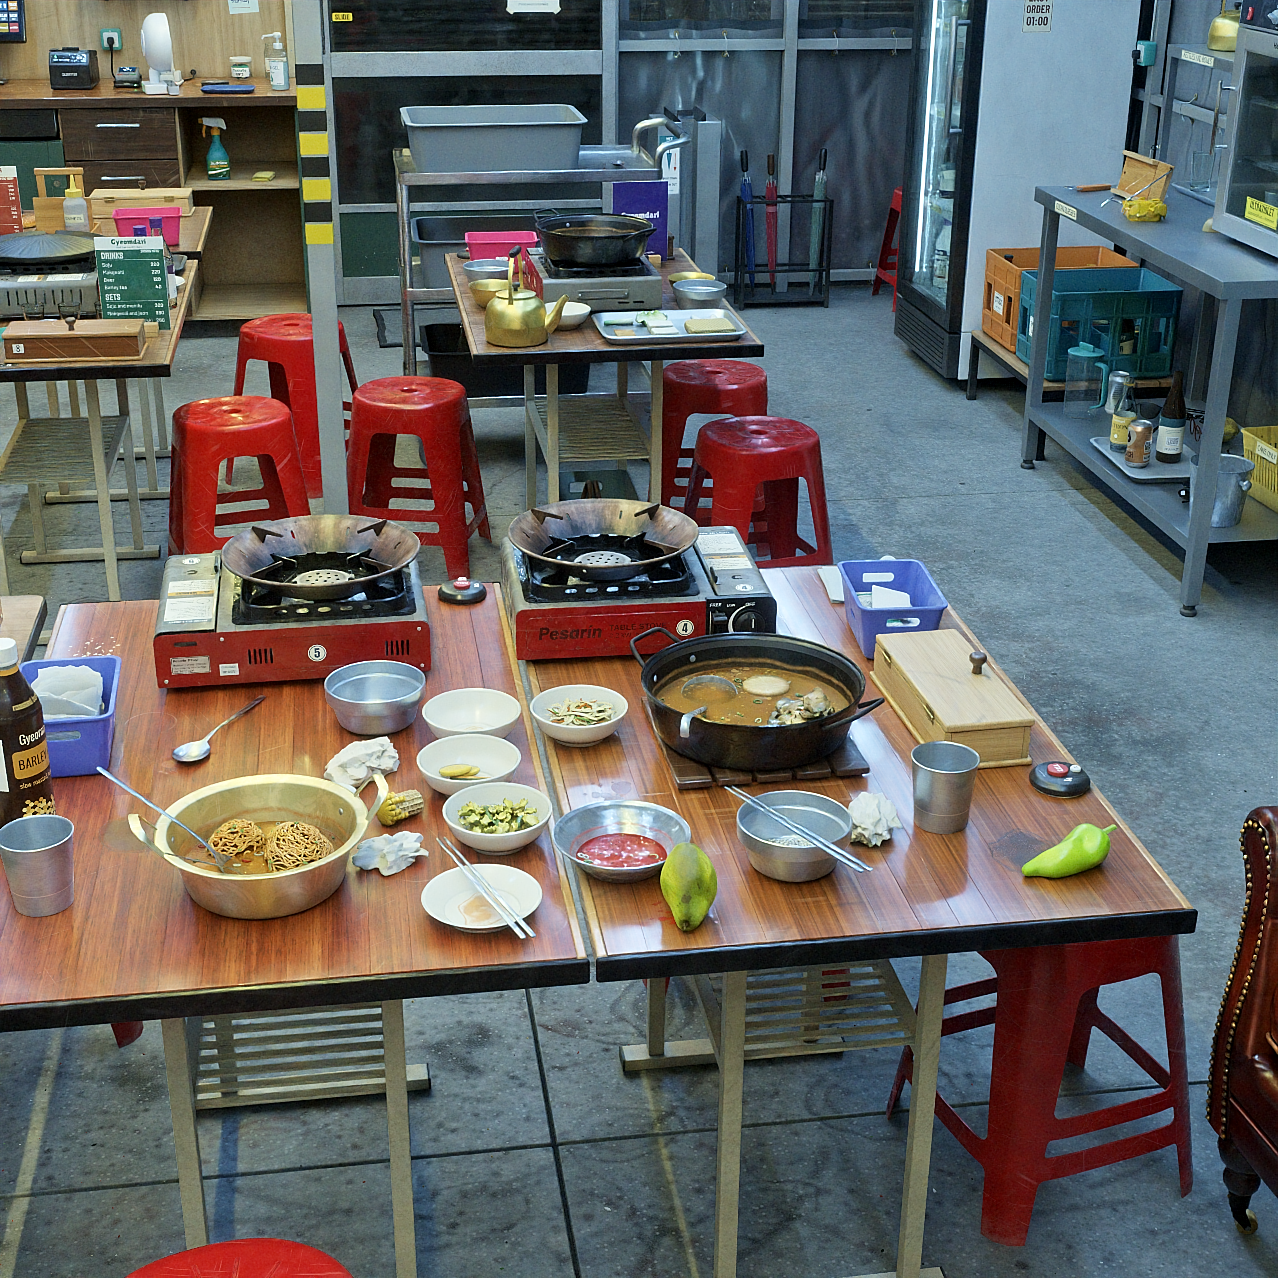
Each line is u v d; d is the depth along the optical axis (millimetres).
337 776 2210
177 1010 1839
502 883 2007
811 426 6079
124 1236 2574
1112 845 2116
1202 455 4480
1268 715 4123
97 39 6995
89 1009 1823
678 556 2646
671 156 7151
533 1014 3068
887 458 5778
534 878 2038
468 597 2745
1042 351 5543
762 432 4503
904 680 2397
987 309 6212
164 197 5391
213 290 7342
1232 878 3480
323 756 2300
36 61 6992
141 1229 2587
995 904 1997
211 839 2035
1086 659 4392
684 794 2218
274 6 7047
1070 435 5346
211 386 6446
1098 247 6224
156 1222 2601
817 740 2227
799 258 7844
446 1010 3071
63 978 1854
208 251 7379
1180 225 4874
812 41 7440
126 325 3998
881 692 2482
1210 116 5627
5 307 4247
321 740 2340
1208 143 5751
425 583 4794
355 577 2631
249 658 2567
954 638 2493
